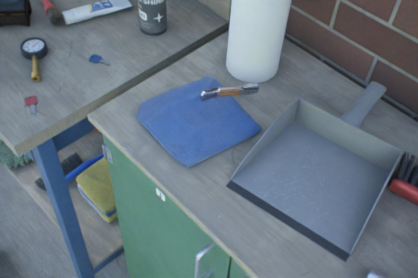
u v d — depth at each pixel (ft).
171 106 3.290
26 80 3.656
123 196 3.830
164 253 3.809
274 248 2.731
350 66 3.559
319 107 3.391
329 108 3.387
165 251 3.764
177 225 3.274
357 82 3.589
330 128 3.136
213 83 3.428
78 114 3.527
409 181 2.946
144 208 3.602
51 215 5.589
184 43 3.961
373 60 3.387
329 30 3.530
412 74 3.223
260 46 3.274
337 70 3.669
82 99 3.557
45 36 3.961
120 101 3.376
